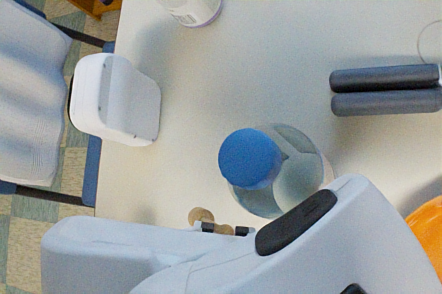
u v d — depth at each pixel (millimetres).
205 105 460
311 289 109
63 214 1470
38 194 767
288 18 438
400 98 346
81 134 1496
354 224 113
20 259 1532
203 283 112
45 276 178
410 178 361
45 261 177
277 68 433
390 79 353
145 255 172
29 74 690
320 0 426
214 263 124
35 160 724
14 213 1584
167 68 490
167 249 207
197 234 233
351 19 409
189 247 213
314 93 413
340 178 131
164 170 467
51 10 1708
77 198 844
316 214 116
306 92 416
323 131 403
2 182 670
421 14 379
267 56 440
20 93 693
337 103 365
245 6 462
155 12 513
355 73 363
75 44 1597
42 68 735
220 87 457
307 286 109
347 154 389
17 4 661
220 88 456
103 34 1542
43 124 735
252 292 106
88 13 1497
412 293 116
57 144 776
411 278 116
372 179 376
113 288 172
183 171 457
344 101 362
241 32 458
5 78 655
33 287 1481
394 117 376
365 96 357
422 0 381
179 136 467
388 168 371
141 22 519
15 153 678
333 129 399
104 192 496
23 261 1523
